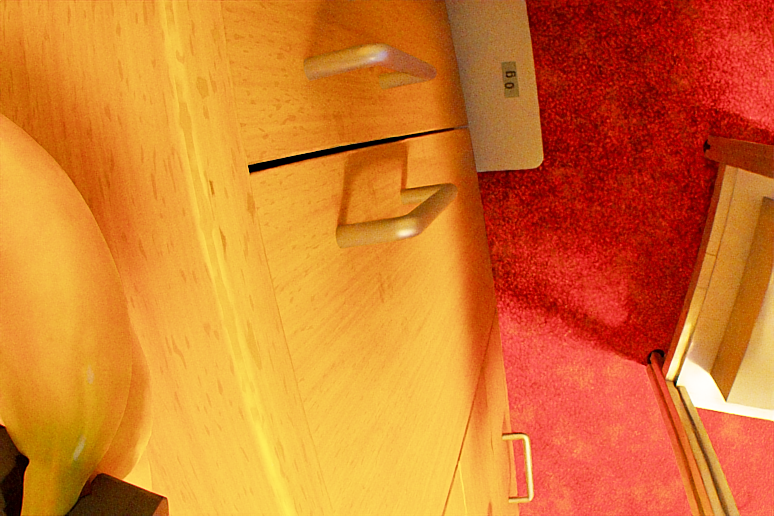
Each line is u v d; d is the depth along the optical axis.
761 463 0.958
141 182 0.139
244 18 0.195
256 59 0.203
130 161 0.138
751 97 0.808
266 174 0.204
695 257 0.905
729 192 0.740
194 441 0.157
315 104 0.257
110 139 0.138
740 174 0.719
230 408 0.150
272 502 0.155
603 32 0.851
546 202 0.950
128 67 0.132
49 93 0.140
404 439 0.330
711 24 0.795
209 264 0.140
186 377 0.151
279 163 0.524
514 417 1.064
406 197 0.385
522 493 1.104
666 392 0.805
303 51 0.248
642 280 0.940
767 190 0.712
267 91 0.210
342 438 0.242
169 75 0.130
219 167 0.145
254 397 0.149
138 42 0.129
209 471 0.159
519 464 1.088
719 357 0.777
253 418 0.149
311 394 0.219
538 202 0.954
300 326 0.218
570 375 1.016
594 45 0.861
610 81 0.870
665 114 0.860
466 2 0.872
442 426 0.430
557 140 0.919
